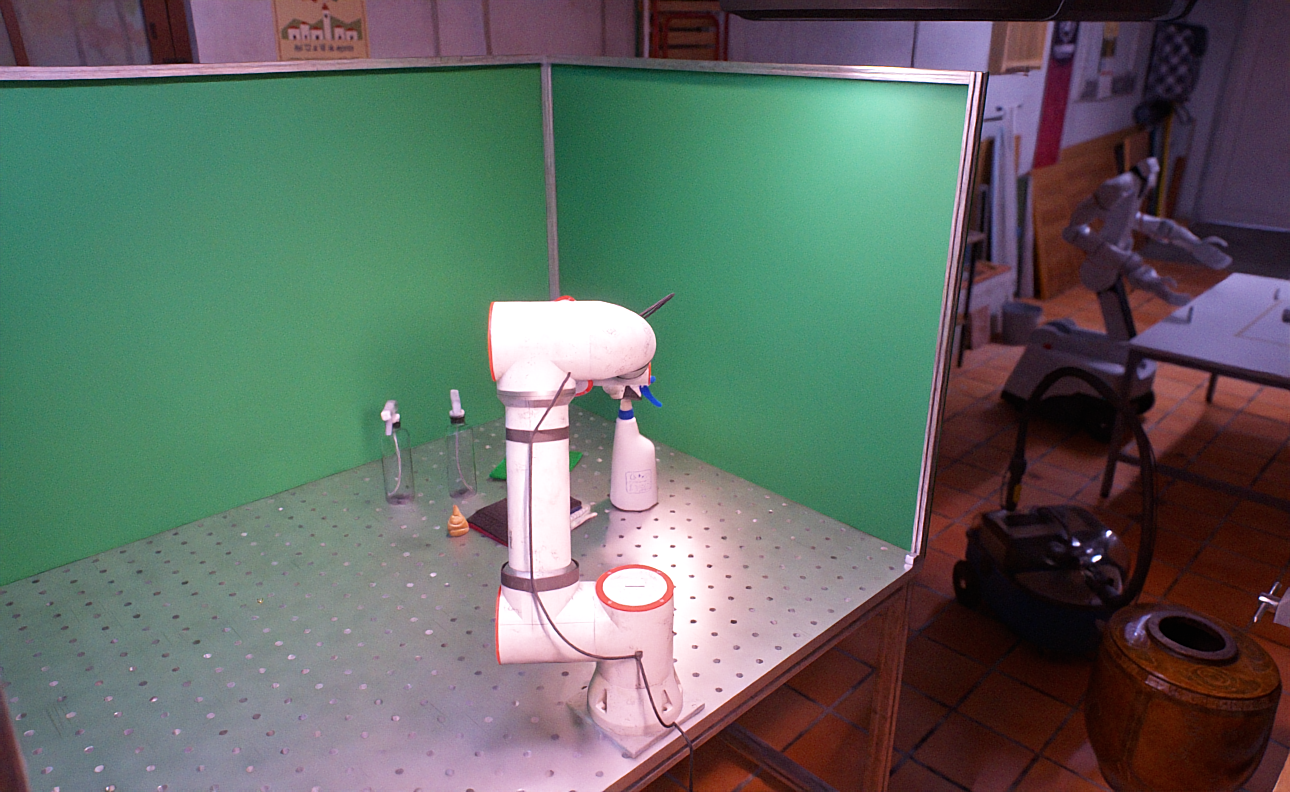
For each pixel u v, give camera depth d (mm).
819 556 1839
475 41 3122
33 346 1666
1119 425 3834
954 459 4302
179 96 1727
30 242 1621
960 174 1558
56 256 1654
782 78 1792
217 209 1828
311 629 1615
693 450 2248
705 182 2001
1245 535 3664
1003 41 5676
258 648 1565
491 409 2445
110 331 1749
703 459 2230
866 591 1727
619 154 2175
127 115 1675
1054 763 2535
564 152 2318
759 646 1574
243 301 1912
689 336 2157
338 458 2164
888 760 2009
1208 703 2155
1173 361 3622
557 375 1293
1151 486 2589
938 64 5340
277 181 1896
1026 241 6585
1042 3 1698
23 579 1755
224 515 1986
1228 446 4432
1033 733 2642
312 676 1499
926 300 1686
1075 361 4468
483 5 2889
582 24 3427
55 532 1773
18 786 732
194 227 1807
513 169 2294
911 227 1671
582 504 2033
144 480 1866
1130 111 7804
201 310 1857
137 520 1876
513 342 1275
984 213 5983
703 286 2083
